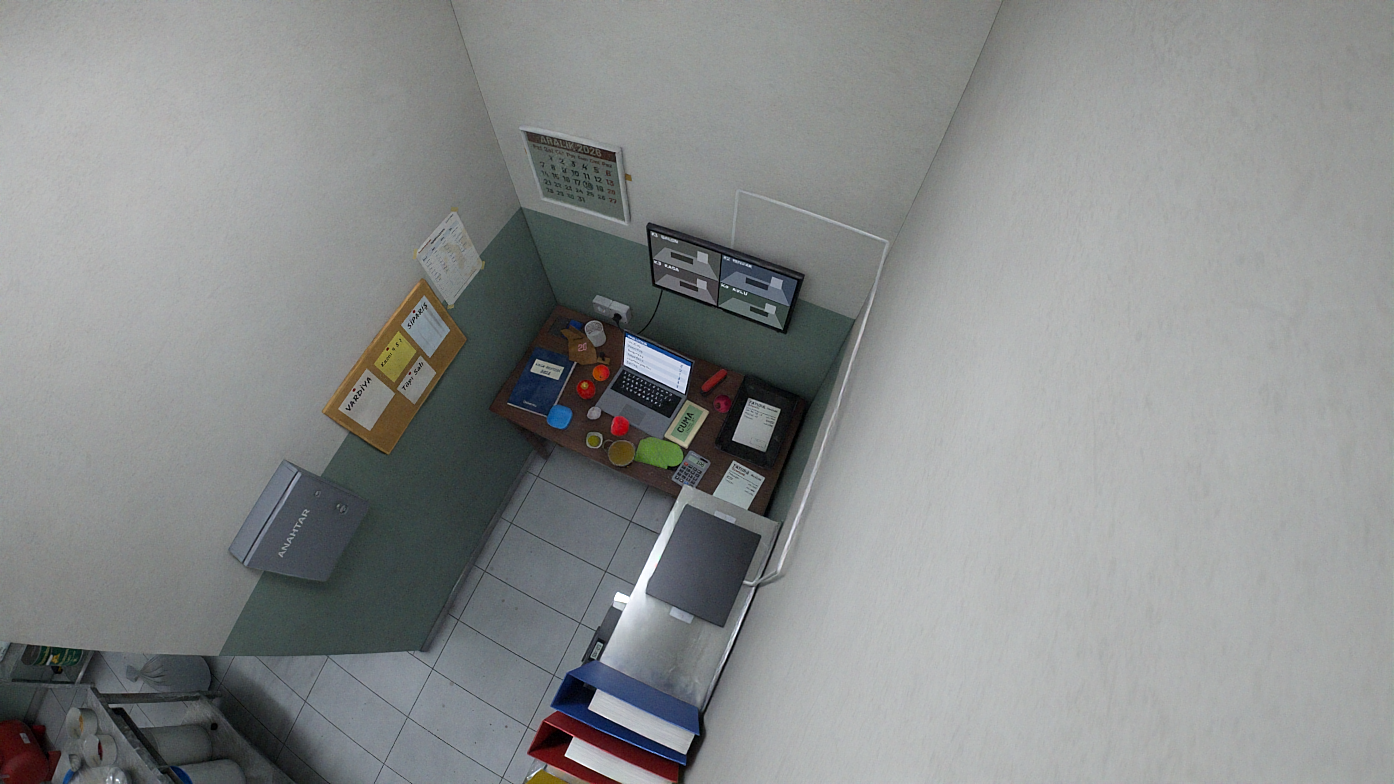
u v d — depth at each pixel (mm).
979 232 469
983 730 164
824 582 565
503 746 2110
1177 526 116
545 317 2365
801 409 2147
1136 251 184
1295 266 94
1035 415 238
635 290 2021
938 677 220
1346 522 63
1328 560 64
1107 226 216
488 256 1772
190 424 881
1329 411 75
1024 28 490
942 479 340
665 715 888
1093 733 111
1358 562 57
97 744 1200
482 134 1472
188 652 962
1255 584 82
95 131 515
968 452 312
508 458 2529
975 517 263
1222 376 116
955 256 541
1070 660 138
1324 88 84
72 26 407
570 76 1213
